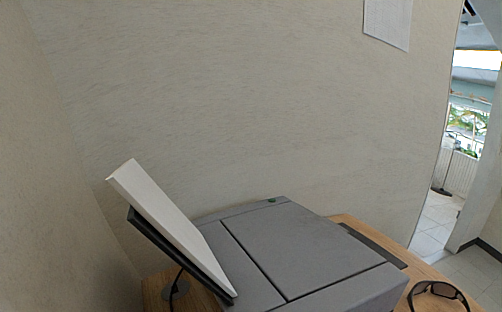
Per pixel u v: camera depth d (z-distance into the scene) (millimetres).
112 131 232
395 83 366
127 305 371
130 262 487
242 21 123
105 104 170
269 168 502
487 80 912
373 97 407
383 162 642
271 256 340
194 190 453
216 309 444
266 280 303
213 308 446
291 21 143
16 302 88
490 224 1669
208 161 413
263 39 180
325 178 605
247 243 367
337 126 469
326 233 383
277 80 299
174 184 414
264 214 441
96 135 215
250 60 227
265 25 144
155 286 498
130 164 183
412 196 864
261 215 439
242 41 172
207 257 274
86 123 177
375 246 505
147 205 158
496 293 1454
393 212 890
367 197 749
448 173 3025
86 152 230
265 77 283
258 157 463
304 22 149
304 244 360
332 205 705
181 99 256
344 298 278
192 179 428
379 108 448
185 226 278
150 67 151
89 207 287
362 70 313
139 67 139
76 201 230
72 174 207
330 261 329
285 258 335
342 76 325
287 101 360
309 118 422
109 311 283
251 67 246
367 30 176
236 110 337
